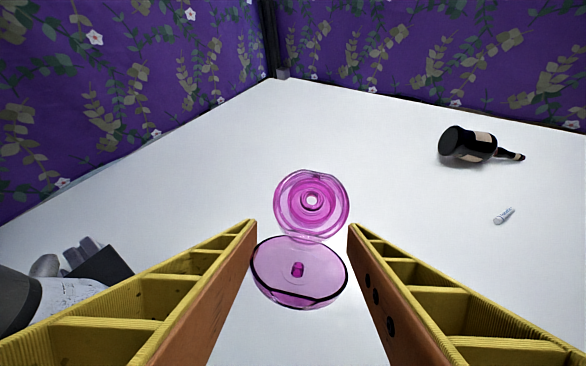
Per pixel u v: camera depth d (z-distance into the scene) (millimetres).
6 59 382
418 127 559
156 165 540
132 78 533
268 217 403
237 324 288
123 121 549
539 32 444
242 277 79
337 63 737
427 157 479
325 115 638
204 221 409
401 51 606
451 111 597
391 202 403
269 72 859
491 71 527
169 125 643
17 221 449
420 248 339
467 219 366
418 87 642
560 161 438
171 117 636
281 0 700
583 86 458
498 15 464
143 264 359
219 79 711
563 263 306
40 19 389
